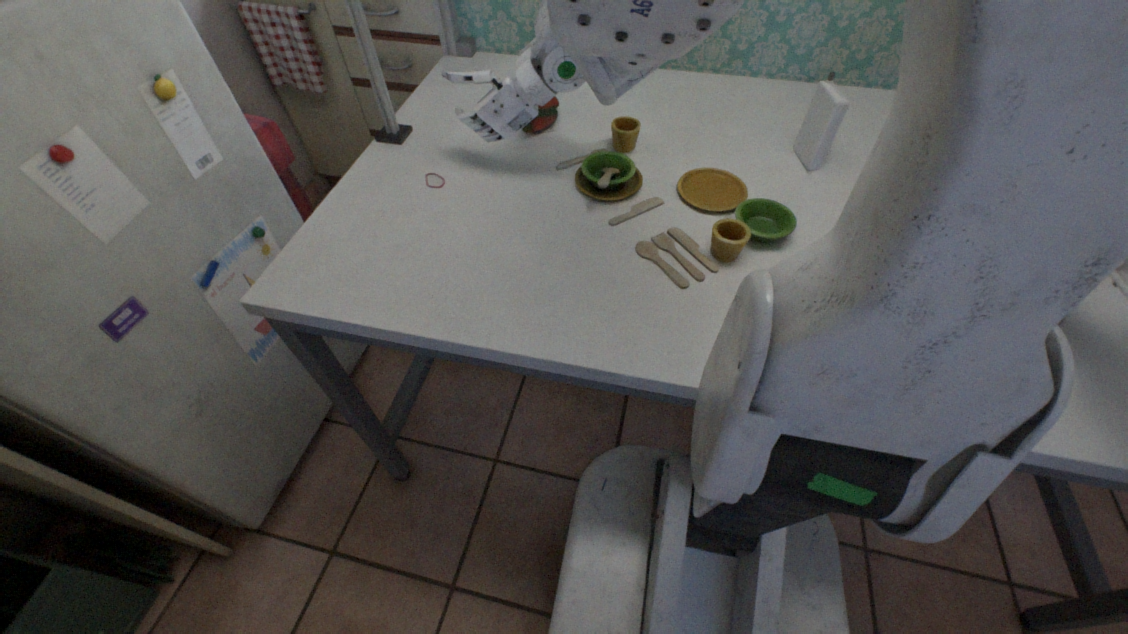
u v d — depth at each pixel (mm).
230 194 985
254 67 1748
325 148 2021
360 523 1325
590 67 484
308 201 1641
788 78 1171
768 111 1089
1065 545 1087
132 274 827
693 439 556
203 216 936
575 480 1391
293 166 2014
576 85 796
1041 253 264
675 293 762
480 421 1507
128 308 829
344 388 1002
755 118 1072
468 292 769
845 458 430
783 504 550
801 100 1116
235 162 983
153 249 854
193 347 965
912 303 303
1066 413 628
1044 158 232
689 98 1129
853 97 1121
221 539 1304
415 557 1270
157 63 805
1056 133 224
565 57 759
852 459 429
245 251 1045
